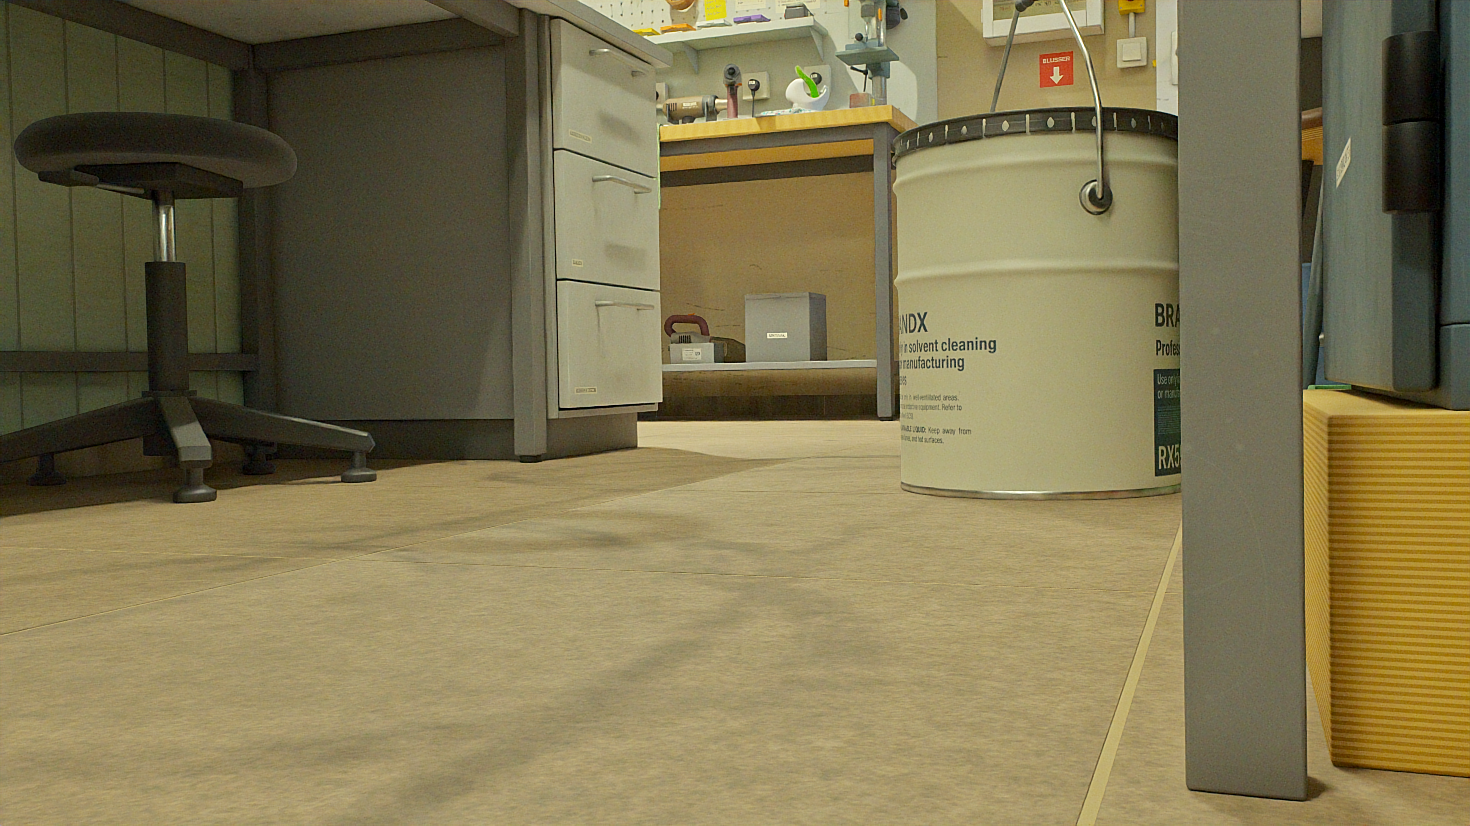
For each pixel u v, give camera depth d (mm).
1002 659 619
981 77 4044
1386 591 439
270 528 1240
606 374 2295
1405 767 439
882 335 3592
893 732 498
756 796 426
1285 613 411
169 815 420
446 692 575
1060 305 1354
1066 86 3953
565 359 2167
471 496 1535
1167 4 3707
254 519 1325
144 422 1707
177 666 641
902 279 1477
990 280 1375
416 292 2247
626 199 2378
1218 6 413
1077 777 440
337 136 2296
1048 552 976
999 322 1372
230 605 814
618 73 2352
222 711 551
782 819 403
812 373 4269
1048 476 1360
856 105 3679
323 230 2313
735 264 4355
